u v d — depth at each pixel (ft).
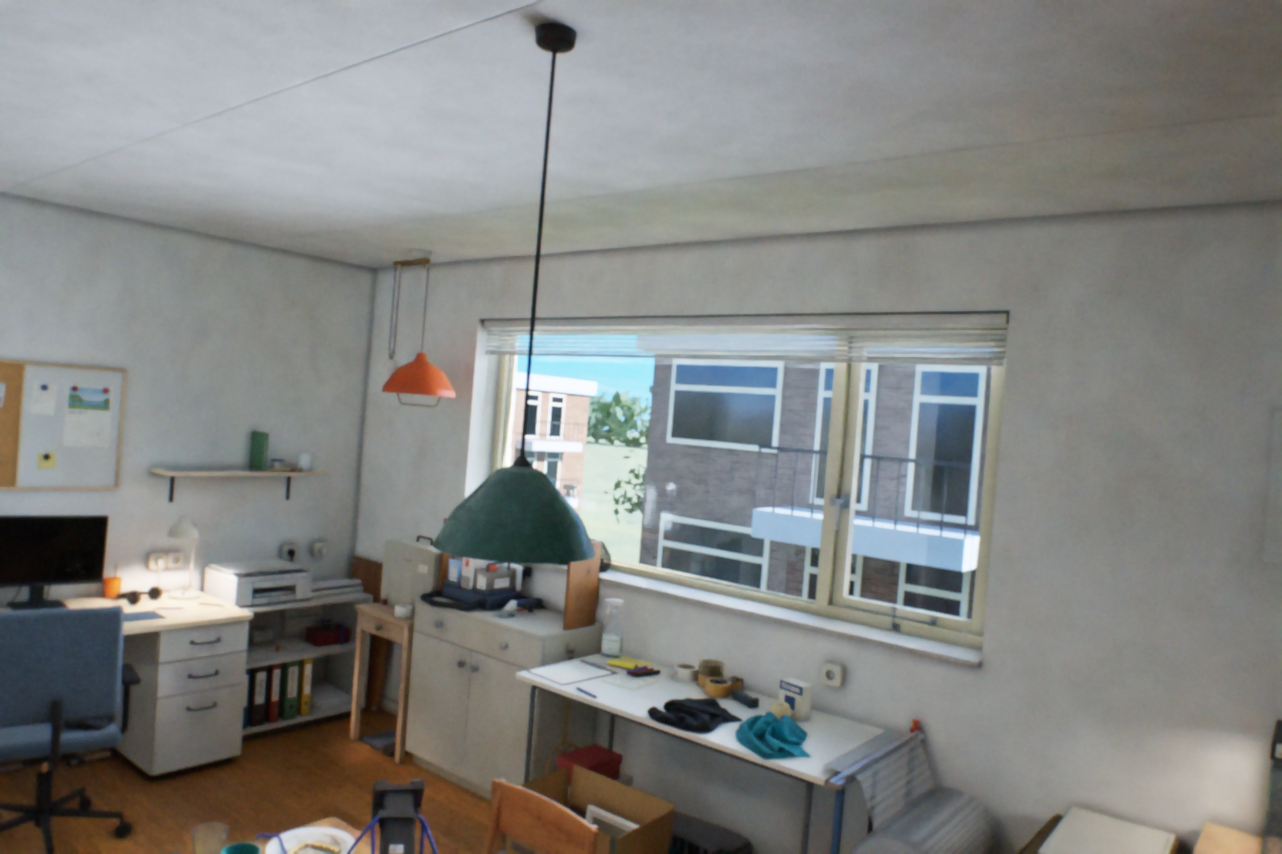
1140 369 9.199
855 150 8.119
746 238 12.317
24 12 6.262
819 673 11.350
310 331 16.848
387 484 17.286
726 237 12.356
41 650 10.175
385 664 16.789
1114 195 8.803
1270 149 7.103
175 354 14.910
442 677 13.975
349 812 12.599
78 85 7.812
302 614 16.783
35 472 13.325
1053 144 7.491
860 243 11.274
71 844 10.954
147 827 11.595
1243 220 8.664
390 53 6.653
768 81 6.660
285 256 16.352
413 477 16.781
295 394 16.688
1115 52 5.651
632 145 8.507
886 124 7.371
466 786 13.732
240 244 15.669
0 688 9.927
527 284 15.071
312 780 13.550
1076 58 5.796
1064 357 9.680
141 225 14.342
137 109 8.418
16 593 13.241
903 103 6.872
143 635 13.203
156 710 12.850
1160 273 9.117
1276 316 8.457
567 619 13.036
